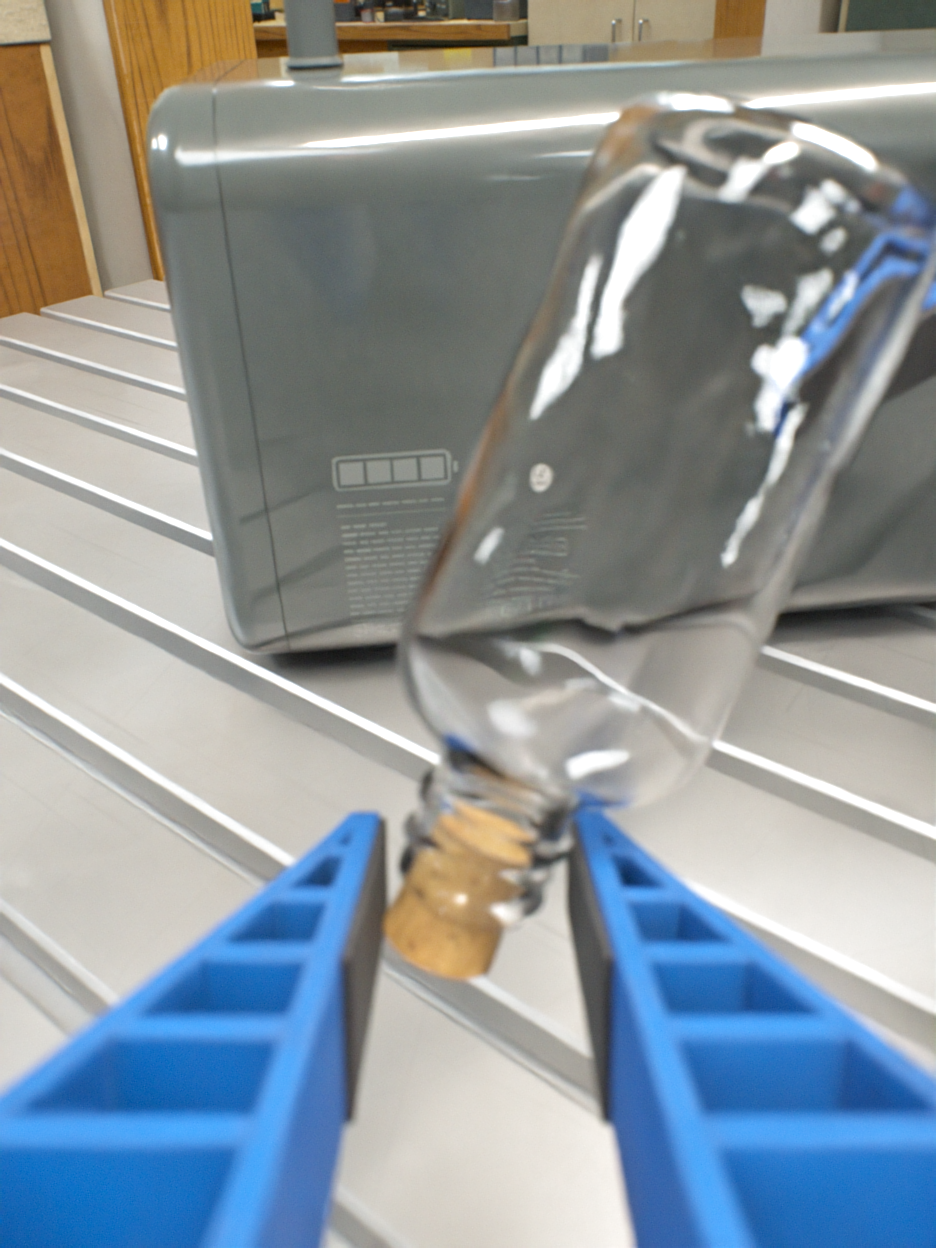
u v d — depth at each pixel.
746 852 0.226
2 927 0.226
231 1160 0.072
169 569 0.345
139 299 0.648
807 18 2.439
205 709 0.278
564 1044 0.190
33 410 0.481
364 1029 0.113
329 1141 0.093
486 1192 0.165
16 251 0.718
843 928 0.208
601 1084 0.103
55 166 0.722
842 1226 0.072
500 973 0.201
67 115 0.740
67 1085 0.080
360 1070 0.109
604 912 0.110
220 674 0.307
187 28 0.698
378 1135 0.174
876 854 0.224
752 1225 0.072
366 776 0.252
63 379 0.518
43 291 0.742
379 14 3.538
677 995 0.100
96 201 0.762
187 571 0.344
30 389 0.507
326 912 0.109
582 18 2.815
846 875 0.220
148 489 0.401
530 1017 0.194
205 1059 0.086
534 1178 0.167
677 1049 0.083
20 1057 0.189
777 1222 0.072
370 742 0.272
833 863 0.223
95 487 0.405
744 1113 0.086
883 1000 0.198
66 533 0.371
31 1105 0.077
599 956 0.105
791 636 0.298
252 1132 0.072
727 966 0.099
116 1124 0.073
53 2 0.697
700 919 0.108
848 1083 0.085
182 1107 0.087
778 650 0.292
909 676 0.280
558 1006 0.194
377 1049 0.188
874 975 0.198
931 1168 0.072
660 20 2.691
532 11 2.894
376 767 0.255
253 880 0.241
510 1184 0.166
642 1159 0.084
